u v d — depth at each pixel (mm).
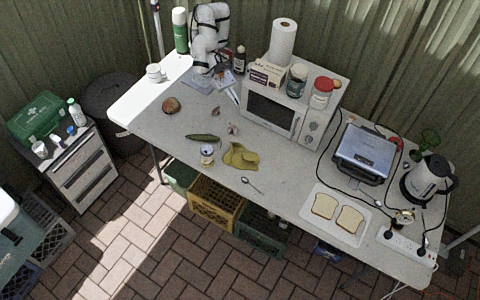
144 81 1841
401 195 1457
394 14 1393
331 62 1794
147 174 2345
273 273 1957
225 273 1952
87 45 2060
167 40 2470
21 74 1726
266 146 1600
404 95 1666
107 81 2119
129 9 2269
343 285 1851
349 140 1512
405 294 1869
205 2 1988
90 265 1940
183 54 1975
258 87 1473
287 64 1548
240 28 1988
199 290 1891
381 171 1425
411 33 1406
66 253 1973
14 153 1927
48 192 2222
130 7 2265
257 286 1909
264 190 1461
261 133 1646
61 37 1858
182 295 1866
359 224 1348
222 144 1600
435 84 1484
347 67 1743
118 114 1695
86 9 1930
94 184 2047
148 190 2266
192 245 2049
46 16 1679
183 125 1662
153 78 1799
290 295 1882
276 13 1763
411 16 1318
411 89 1614
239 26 1972
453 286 1881
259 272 1959
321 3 1571
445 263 1978
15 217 1453
